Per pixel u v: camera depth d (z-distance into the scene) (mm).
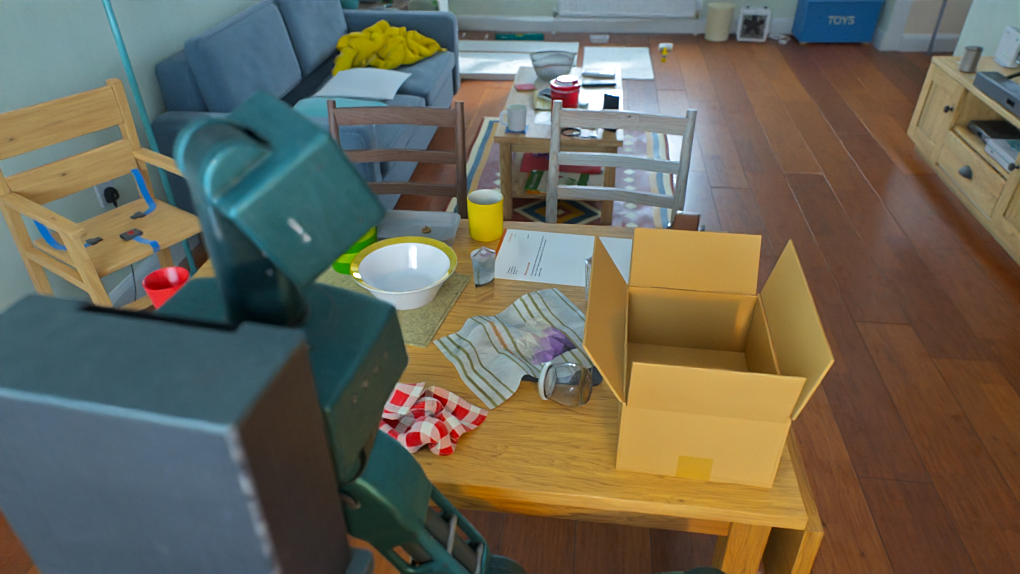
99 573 503
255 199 475
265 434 412
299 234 507
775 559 1114
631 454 1017
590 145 2968
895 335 2496
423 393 1154
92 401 395
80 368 418
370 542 776
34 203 1849
